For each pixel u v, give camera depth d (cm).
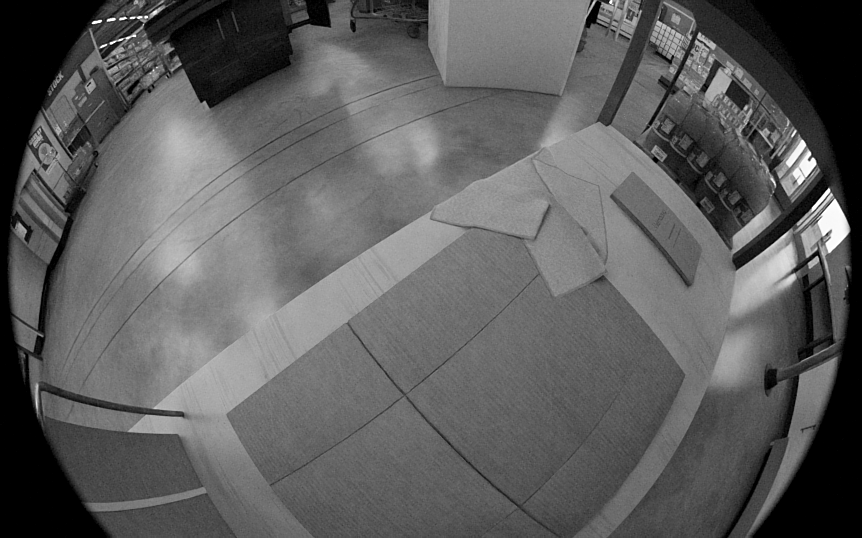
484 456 27.3
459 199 45.4
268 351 33.4
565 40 78.8
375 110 95.5
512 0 64.0
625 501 21.6
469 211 44.4
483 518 22.9
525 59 91.3
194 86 92.7
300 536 20.4
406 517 23.1
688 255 40.4
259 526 19.9
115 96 181.4
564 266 39.1
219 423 27.3
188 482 18.8
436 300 36.7
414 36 146.6
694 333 33.8
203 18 59.9
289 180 77.7
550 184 46.8
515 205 44.3
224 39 83.0
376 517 22.9
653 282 38.9
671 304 36.8
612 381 30.9
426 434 28.7
